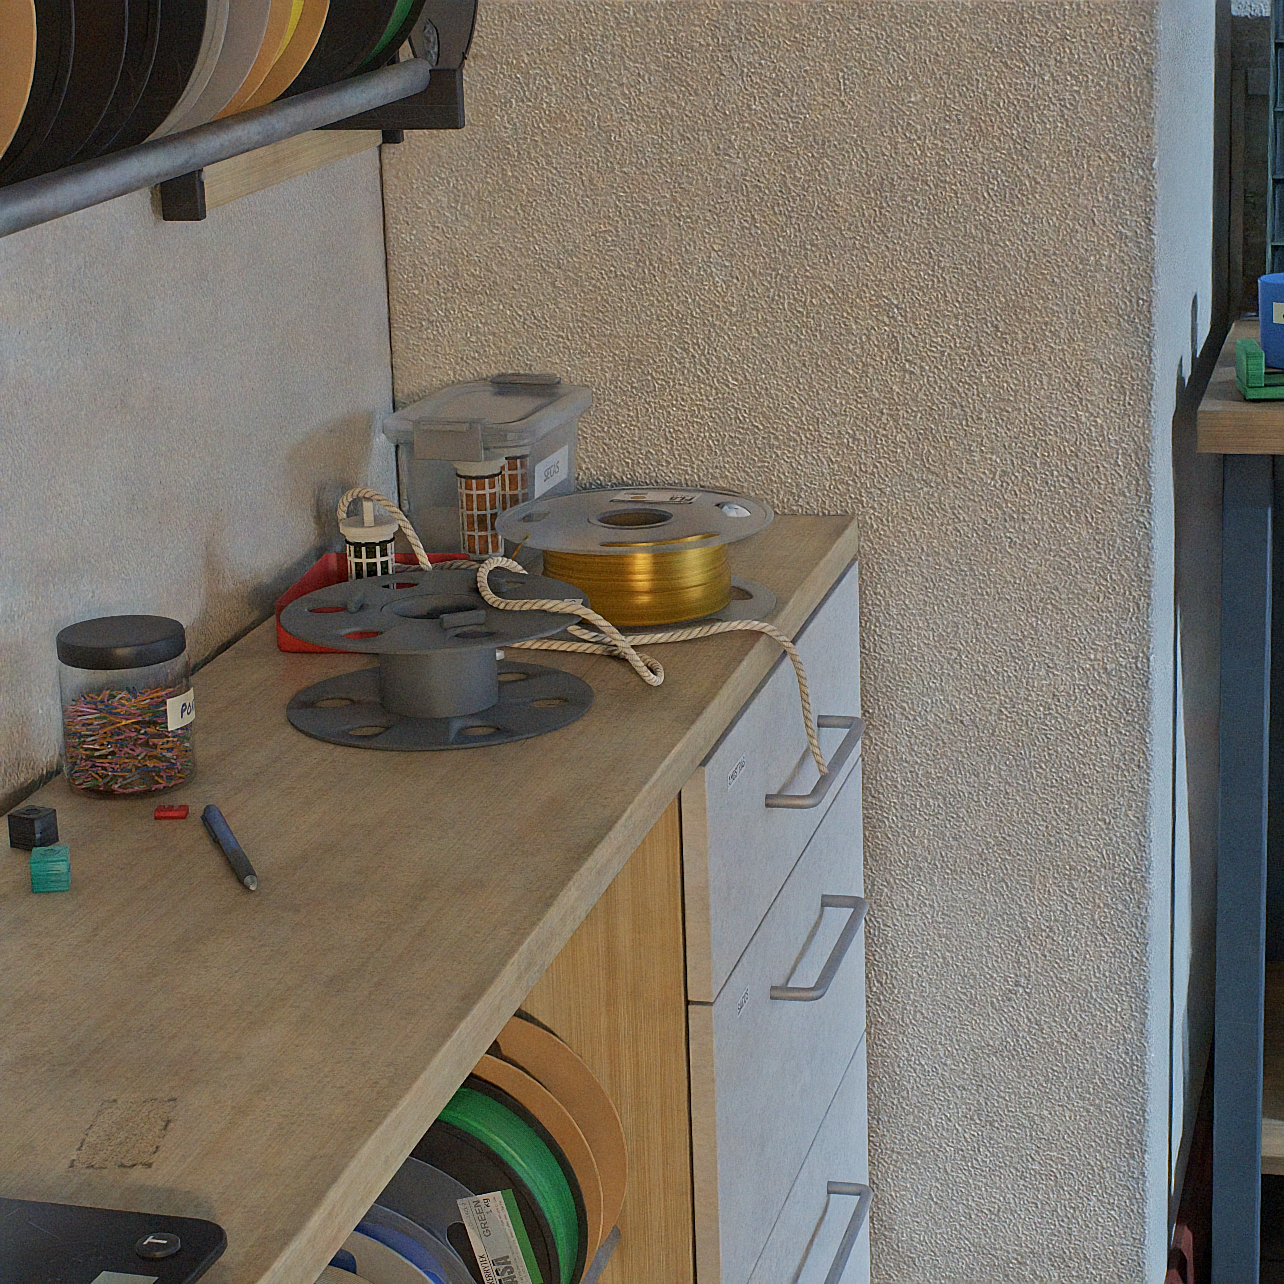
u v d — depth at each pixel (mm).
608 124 2553
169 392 2196
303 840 1834
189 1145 1432
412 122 2096
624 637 2205
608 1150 2055
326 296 2497
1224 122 3118
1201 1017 3209
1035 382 2525
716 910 2102
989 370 2532
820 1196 2499
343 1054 1527
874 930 2682
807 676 2380
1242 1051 2791
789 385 2574
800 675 2254
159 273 2173
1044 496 2548
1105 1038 2658
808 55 2500
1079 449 2531
